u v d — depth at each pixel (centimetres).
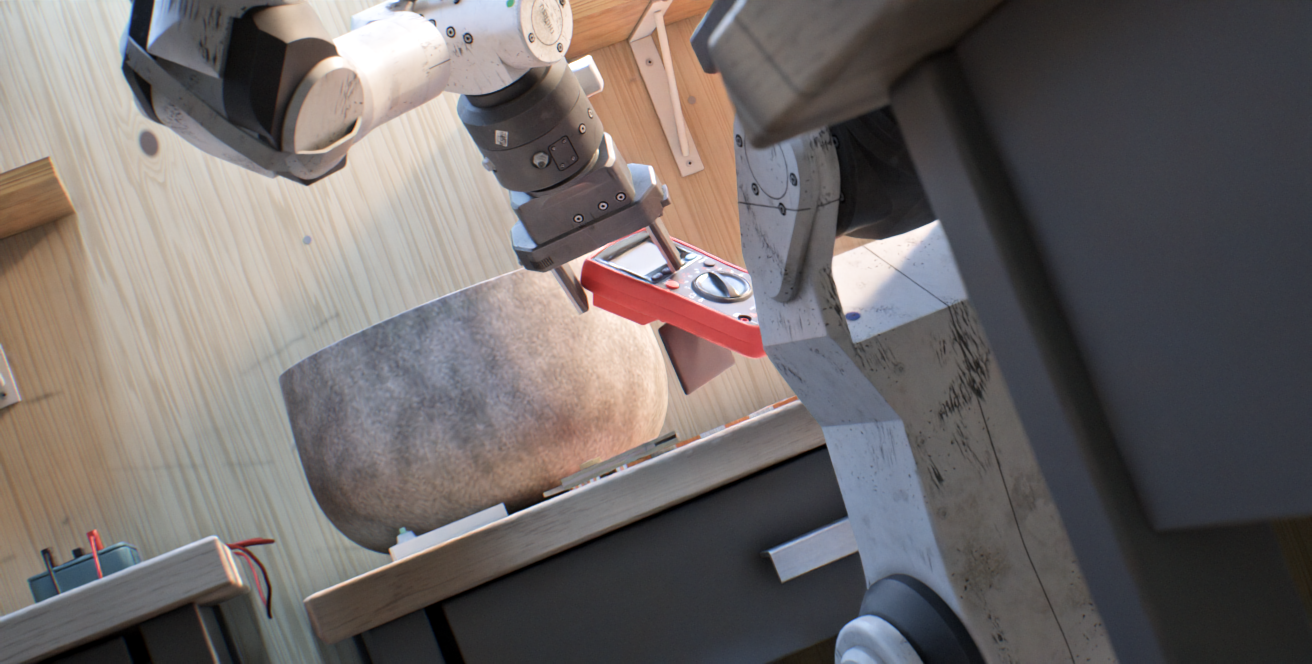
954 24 54.8
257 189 224.7
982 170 57.9
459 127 230.5
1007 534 140.0
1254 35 43.1
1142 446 55.6
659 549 161.4
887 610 141.2
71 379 217.4
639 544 161.2
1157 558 57.2
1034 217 57.0
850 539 161.3
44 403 216.4
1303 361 45.9
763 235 136.3
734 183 236.0
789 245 133.8
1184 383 51.9
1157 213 50.0
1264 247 45.8
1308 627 57.8
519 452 185.8
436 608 214.4
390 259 226.6
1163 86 47.5
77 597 148.5
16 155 219.9
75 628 148.1
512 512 206.9
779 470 164.4
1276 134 43.7
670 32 237.3
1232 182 46.1
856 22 52.0
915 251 144.9
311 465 192.2
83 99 222.3
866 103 63.5
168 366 219.8
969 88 58.2
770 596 162.7
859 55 53.7
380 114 153.3
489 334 186.4
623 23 226.7
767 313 141.2
